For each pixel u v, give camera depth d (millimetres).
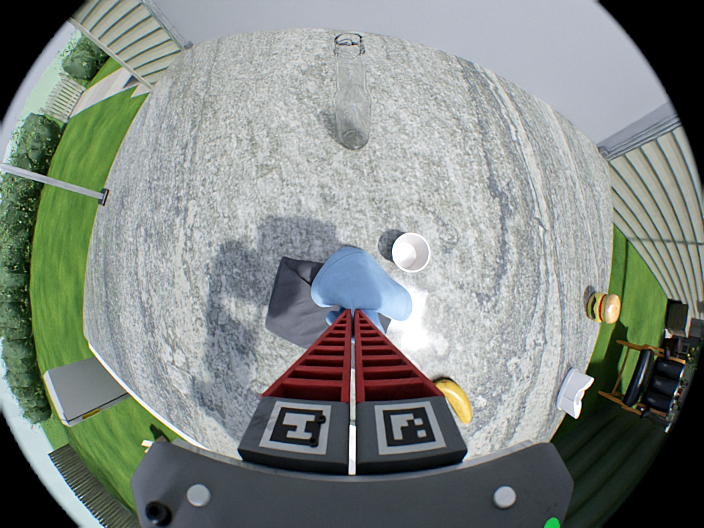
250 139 418
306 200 404
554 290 358
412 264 382
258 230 410
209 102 435
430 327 381
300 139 409
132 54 737
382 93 399
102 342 453
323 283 231
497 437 357
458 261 380
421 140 390
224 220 417
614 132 237
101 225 462
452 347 377
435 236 385
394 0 272
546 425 342
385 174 394
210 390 412
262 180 413
